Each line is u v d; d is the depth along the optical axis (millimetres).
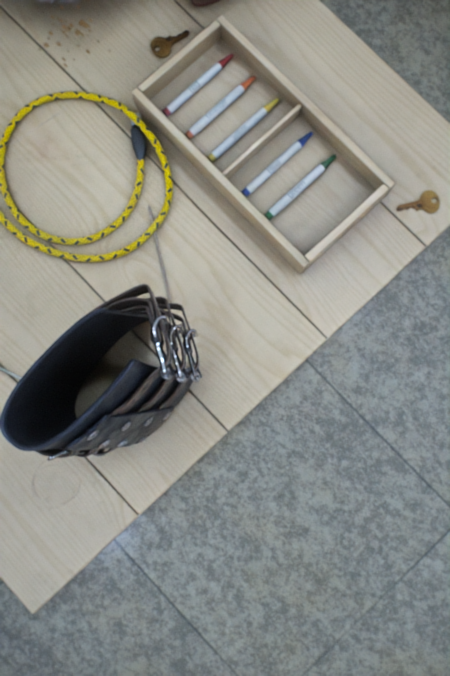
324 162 648
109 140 665
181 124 661
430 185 658
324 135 653
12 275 647
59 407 559
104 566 1112
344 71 675
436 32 1239
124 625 1100
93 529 615
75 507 618
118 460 623
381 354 1159
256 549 1116
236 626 1099
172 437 626
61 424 549
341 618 1101
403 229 653
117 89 673
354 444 1138
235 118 662
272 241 636
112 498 619
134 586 1108
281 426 1143
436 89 1224
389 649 1094
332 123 636
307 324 640
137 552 1115
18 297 644
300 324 640
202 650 1094
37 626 1100
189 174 661
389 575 1110
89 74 675
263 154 657
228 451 1137
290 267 648
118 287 645
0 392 632
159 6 685
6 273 647
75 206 656
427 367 1156
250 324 640
